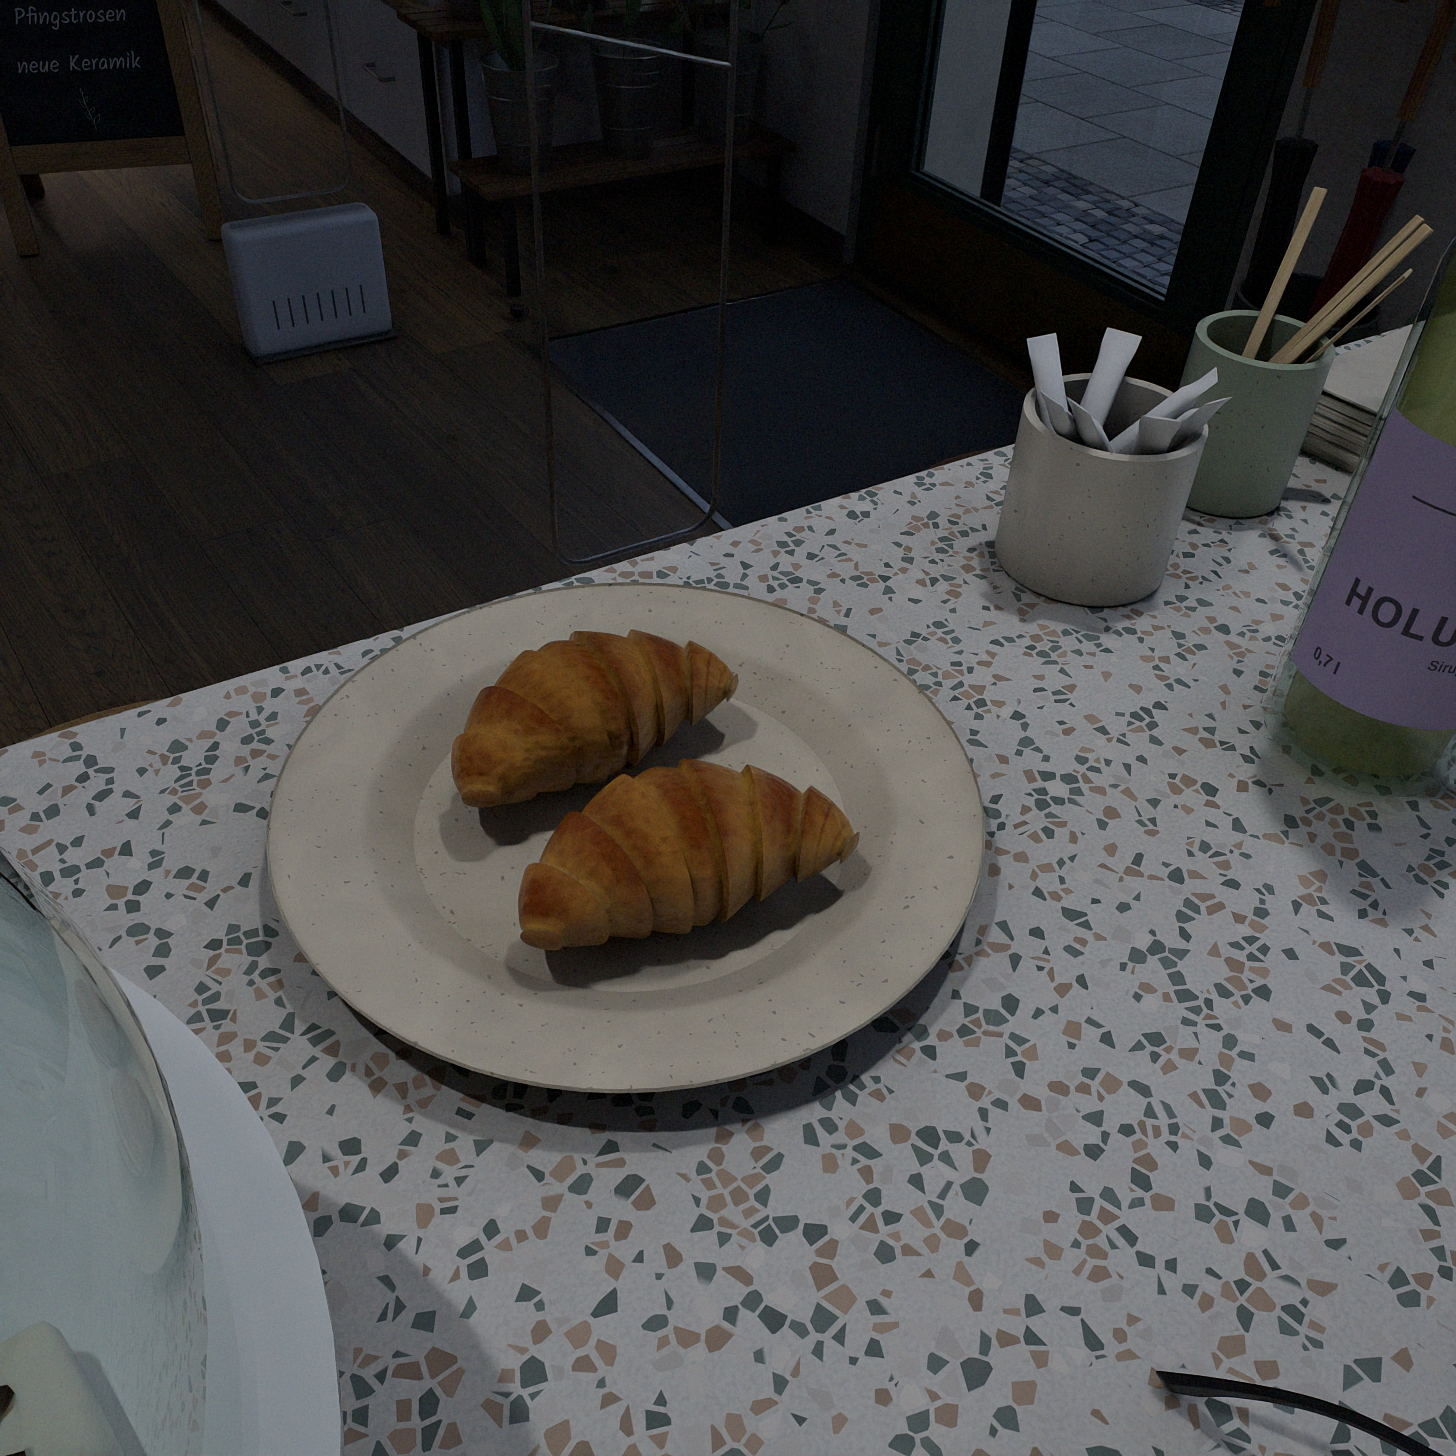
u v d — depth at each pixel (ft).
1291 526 1.986
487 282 9.907
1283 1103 1.214
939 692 1.649
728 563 1.847
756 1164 1.144
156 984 1.262
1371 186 5.788
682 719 1.469
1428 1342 1.051
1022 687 1.664
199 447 7.891
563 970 1.274
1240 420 1.893
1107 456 1.654
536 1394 0.992
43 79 9.458
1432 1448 0.990
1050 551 1.768
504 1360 1.010
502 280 9.946
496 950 1.288
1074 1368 1.023
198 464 7.743
